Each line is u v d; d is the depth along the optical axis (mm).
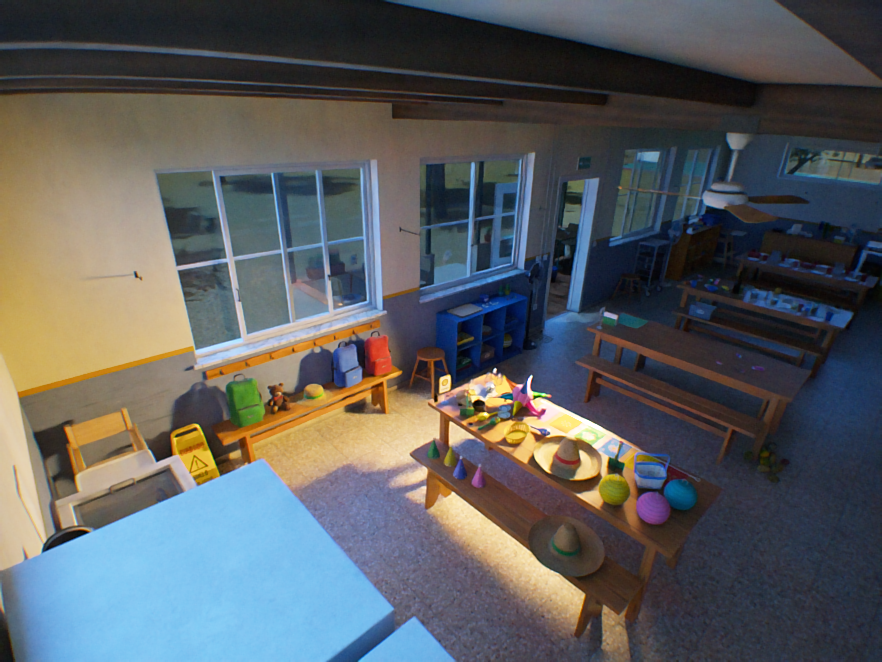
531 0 839
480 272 5913
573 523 3050
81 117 2775
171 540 1040
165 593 923
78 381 3221
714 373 4386
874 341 6915
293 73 1557
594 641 2815
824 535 3566
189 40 689
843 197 8778
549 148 5827
